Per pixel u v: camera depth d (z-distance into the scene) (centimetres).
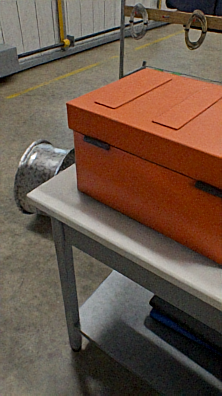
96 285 172.2
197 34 633.2
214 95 75.5
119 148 69.2
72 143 291.4
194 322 123.1
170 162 62.2
